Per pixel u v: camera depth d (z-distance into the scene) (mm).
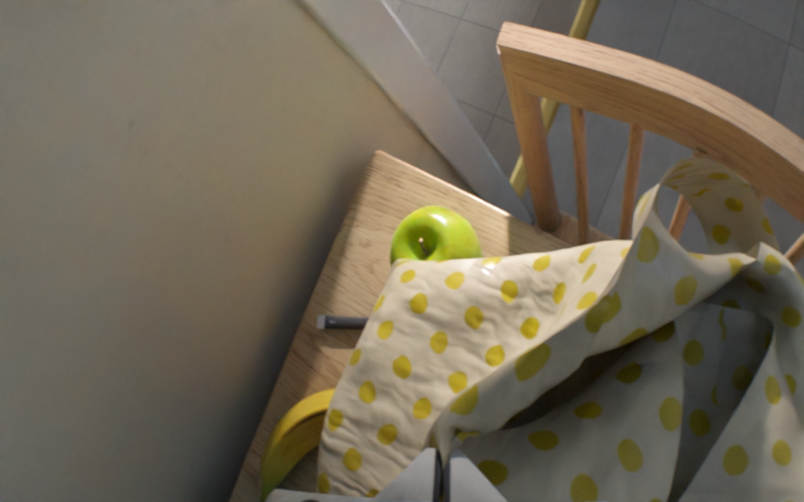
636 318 206
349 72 518
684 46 1130
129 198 361
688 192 314
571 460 205
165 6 326
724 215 312
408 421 350
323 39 469
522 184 1240
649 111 389
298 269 570
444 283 371
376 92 568
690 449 250
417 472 177
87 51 290
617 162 1162
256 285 521
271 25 412
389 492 163
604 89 394
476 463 207
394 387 357
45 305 326
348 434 354
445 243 430
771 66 1037
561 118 1229
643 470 209
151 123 354
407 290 380
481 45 1338
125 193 356
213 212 438
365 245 536
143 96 340
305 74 468
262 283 528
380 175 541
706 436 250
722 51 1091
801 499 195
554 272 339
